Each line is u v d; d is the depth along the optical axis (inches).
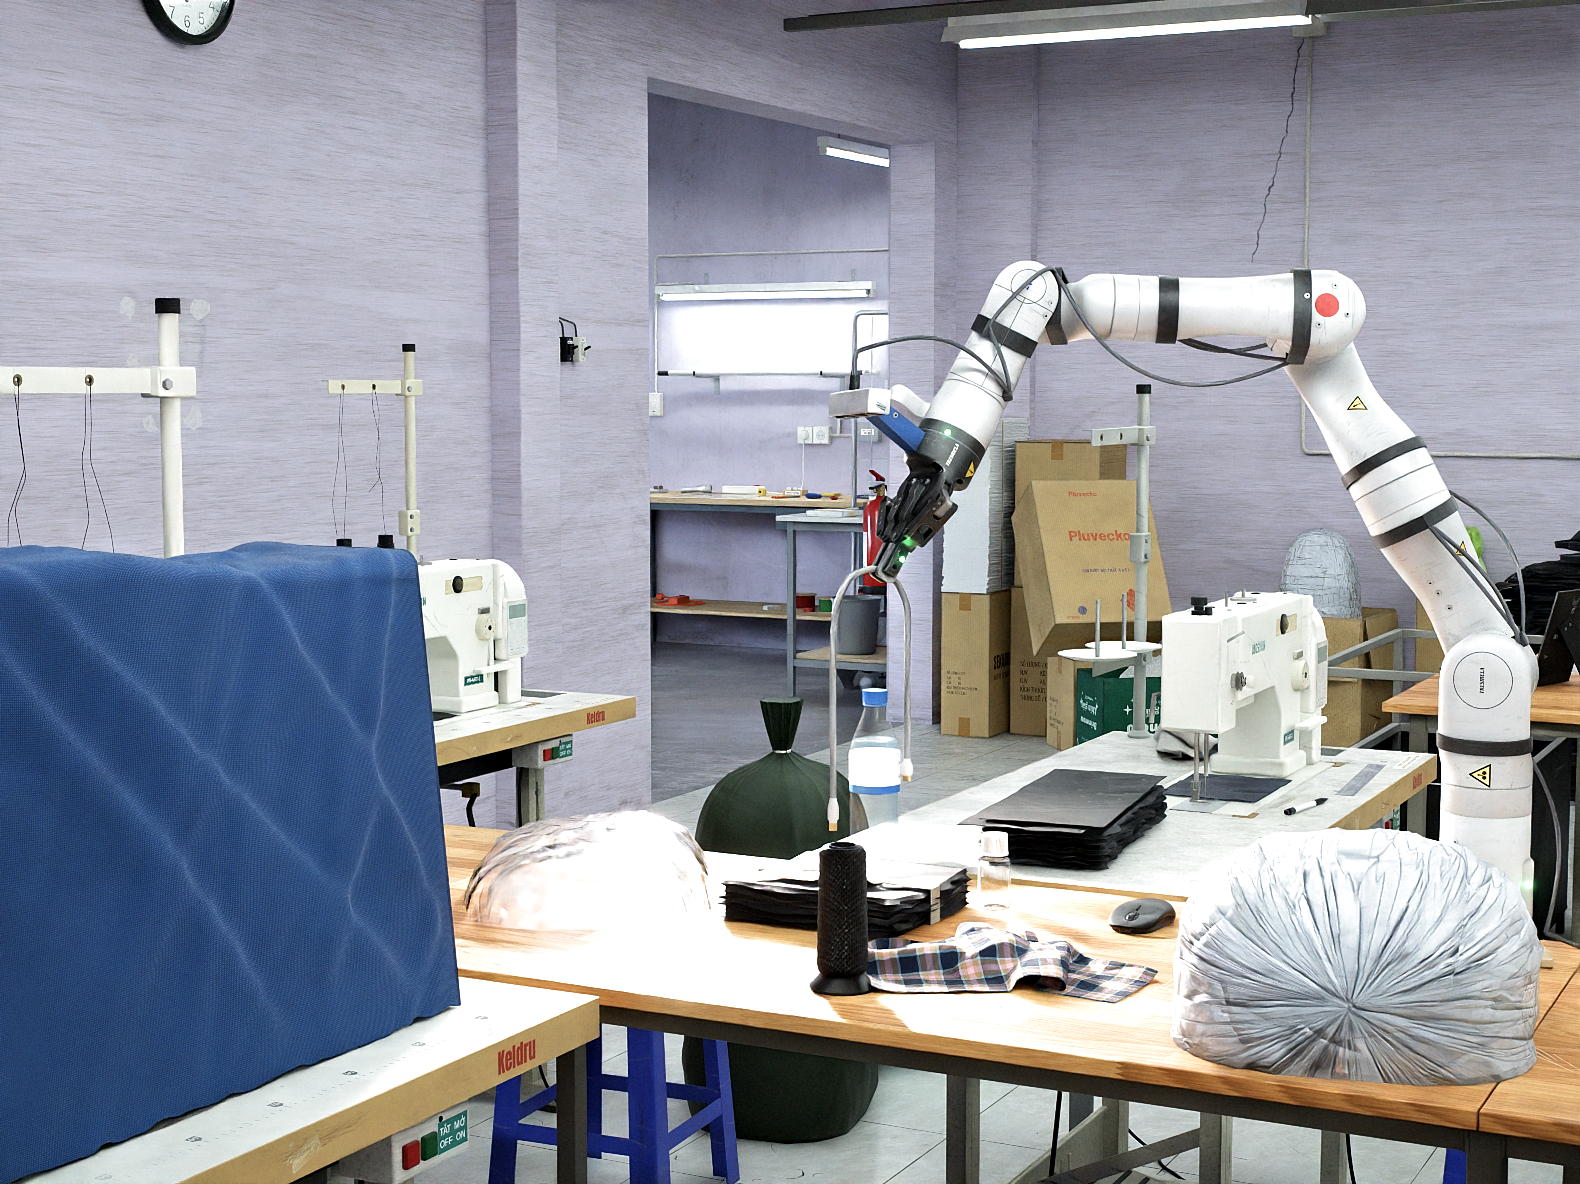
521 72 248.85
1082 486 333.28
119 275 202.12
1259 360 346.91
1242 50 344.28
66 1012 70.37
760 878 103.93
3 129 189.66
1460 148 331.02
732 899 102.46
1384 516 95.60
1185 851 117.49
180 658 75.53
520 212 249.79
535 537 255.04
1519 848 94.61
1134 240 354.30
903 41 344.46
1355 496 96.71
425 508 243.35
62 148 195.53
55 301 195.55
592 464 272.26
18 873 68.88
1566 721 166.29
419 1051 82.36
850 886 89.68
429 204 241.75
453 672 166.46
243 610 78.63
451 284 245.80
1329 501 343.79
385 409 236.55
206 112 211.07
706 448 472.78
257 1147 72.03
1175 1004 83.47
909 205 359.04
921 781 312.57
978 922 102.04
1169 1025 85.67
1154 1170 158.13
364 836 83.08
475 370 250.36
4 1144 67.94
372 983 83.28
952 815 127.29
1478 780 94.27
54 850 70.12
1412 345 336.37
